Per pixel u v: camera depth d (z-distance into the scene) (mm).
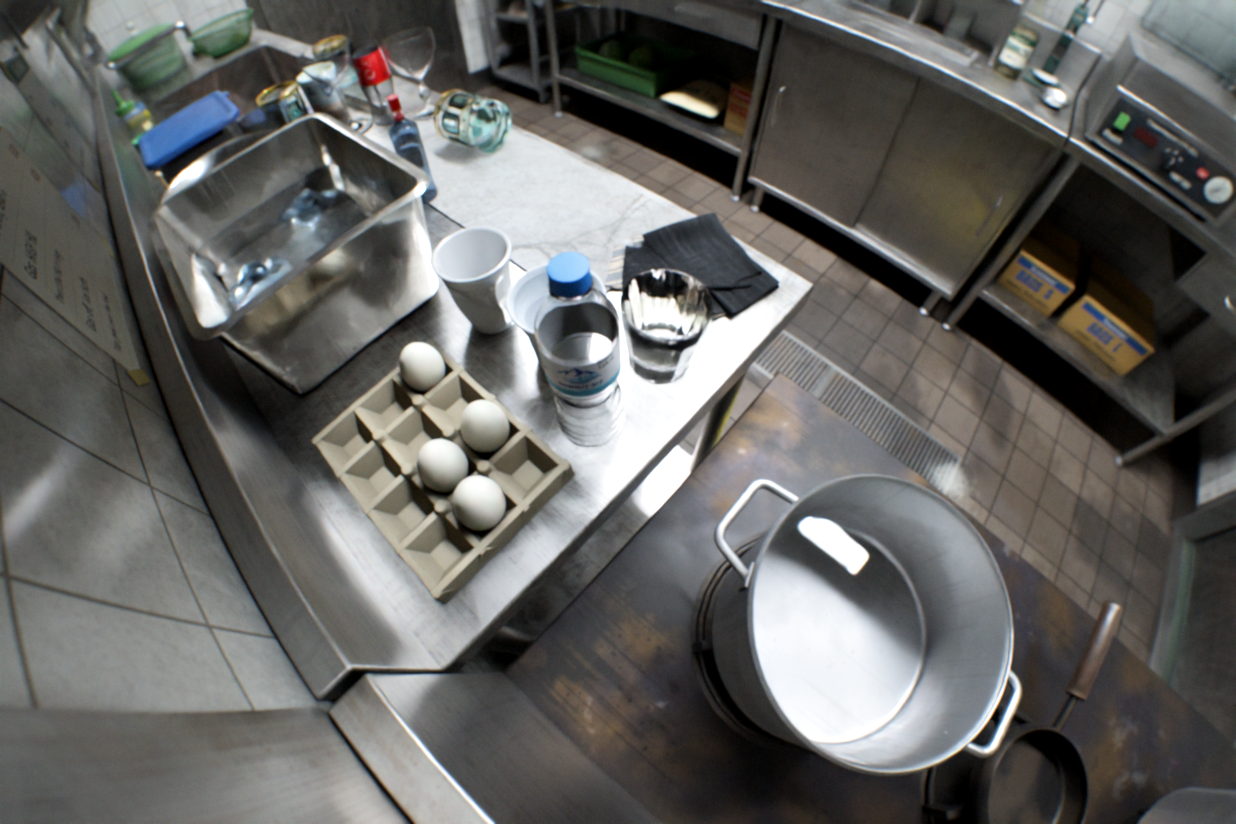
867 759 318
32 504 114
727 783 441
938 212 1319
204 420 284
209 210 474
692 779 444
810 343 1515
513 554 393
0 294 151
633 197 624
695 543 578
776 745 458
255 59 1155
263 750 140
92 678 96
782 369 1460
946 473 1283
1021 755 393
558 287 276
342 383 477
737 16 1291
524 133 722
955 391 1431
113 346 260
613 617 534
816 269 1691
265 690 176
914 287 1666
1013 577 542
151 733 100
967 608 382
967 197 1217
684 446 1329
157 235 398
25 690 71
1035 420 1377
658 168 1997
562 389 348
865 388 1429
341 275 405
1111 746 415
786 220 1832
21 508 107
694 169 1998
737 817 422
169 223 439
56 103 423
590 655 512
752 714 401
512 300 424
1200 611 945
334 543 362
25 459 122
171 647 141
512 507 396
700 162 2029
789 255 1725
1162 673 933
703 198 1889
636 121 2218
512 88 2439
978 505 1232
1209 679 786
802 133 1454
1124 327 1112
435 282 521
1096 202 1263
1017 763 389
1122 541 1151
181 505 226
